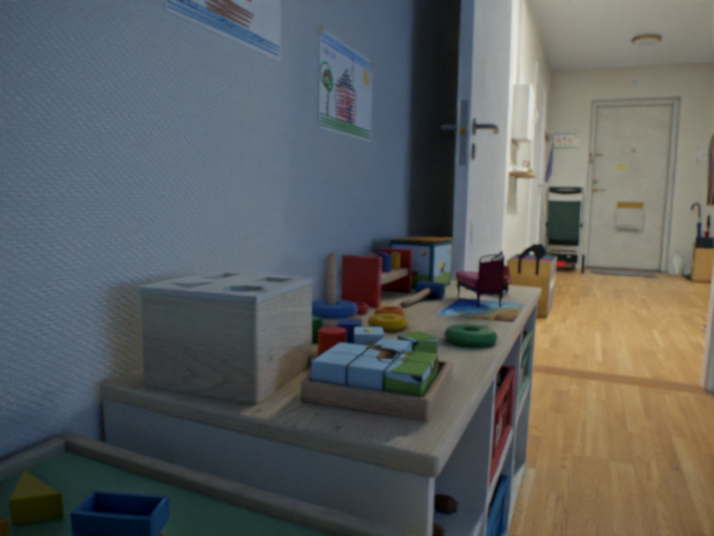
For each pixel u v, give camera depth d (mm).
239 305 570
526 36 4181
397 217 1635
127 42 656
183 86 754
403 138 1636
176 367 606
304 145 1083
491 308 1139
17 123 535
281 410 565
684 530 1249
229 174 866
